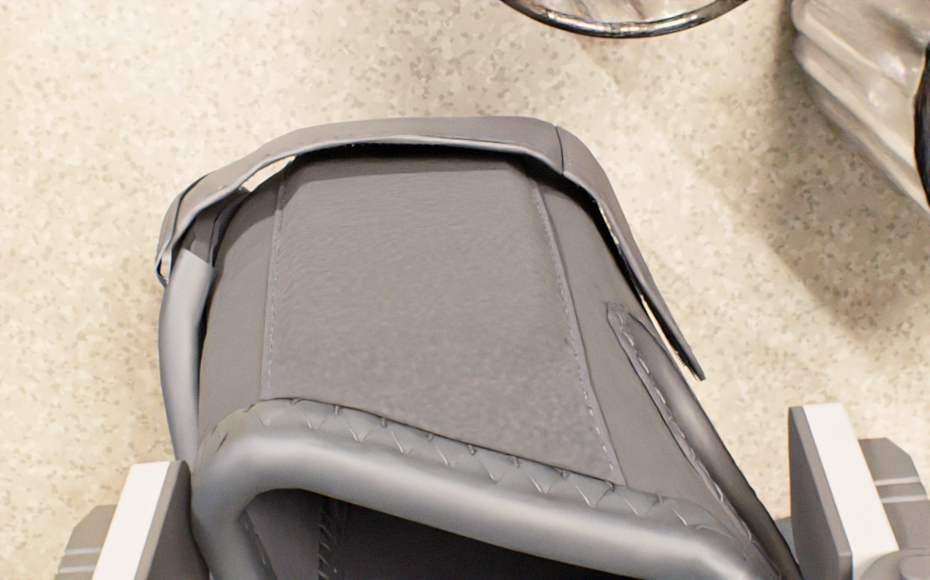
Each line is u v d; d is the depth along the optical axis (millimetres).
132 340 382
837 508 206
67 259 375
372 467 216
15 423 386
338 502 327
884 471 219
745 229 381
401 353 229
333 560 300
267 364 233
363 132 282
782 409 395
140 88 364
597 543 211
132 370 384
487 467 217
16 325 379
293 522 276
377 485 216
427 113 369
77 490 392
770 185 379
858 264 385
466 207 267
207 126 368
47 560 397
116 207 372
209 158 370
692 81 370
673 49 368
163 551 218
